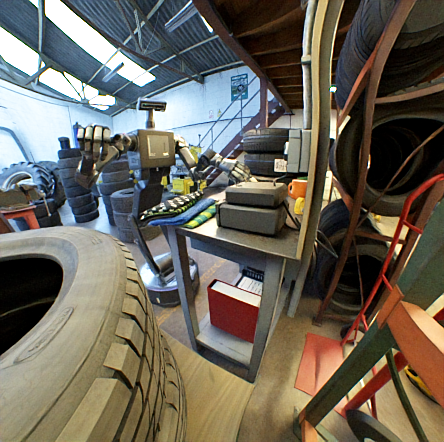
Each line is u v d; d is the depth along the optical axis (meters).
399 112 0.549
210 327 0.916
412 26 0.482
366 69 0.571
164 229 1.419
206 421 0.269
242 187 0.444
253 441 0.526
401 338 0.204
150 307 0.226
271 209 0.412
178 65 4.356
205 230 0.495
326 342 0.908
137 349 0.132
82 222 3.011
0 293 0.311
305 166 0.308
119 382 0.094
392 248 0.581
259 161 1.183
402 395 0.289
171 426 0.175
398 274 0.694
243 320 0.775
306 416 0.493
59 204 4.019
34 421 0.070
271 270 0.440
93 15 2.969
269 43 1.451
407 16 0.483
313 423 0.479
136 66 4.291
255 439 0.530
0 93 4.832
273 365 0.825
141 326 0.158
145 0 2.593
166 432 0.166
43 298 0.304
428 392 0.636
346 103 1.060
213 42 3.362
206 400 0.306
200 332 0.882
